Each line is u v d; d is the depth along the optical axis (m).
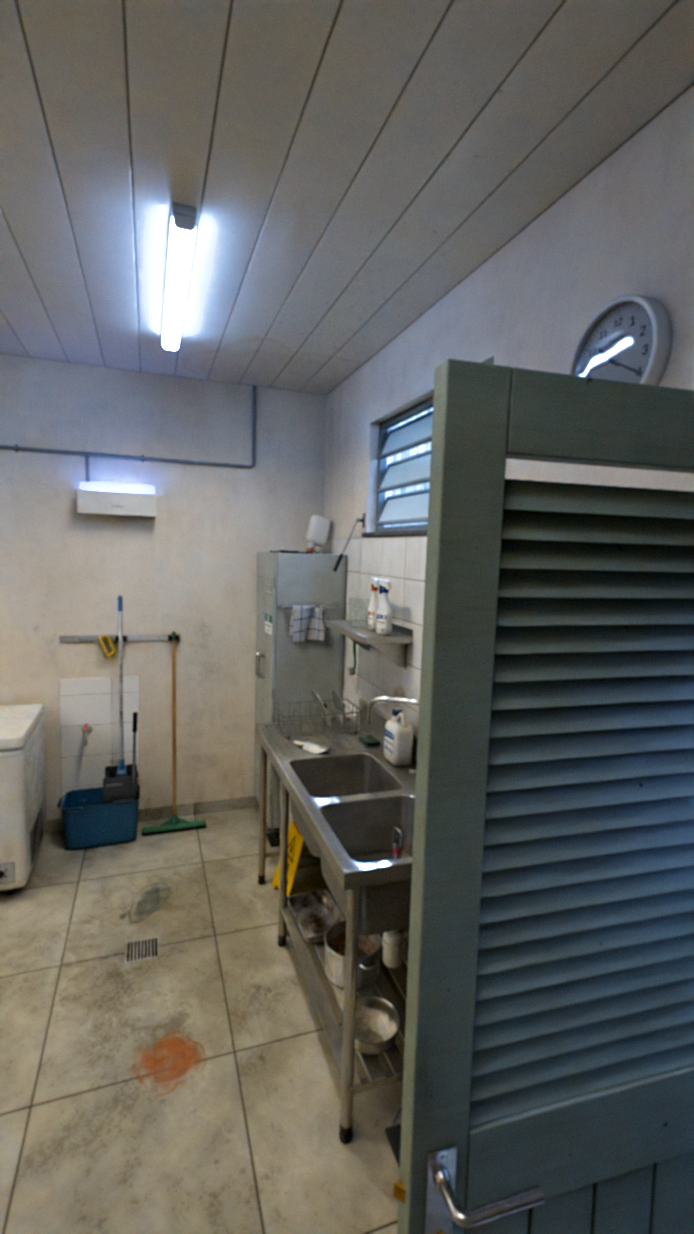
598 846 0.808
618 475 1.507
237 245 2.032
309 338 2.892
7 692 3.508
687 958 0.891
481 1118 0.797
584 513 0.761
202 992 2.402
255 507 3.860
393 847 2.014
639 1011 0.857
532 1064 0.824
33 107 1.436
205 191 1.736
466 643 0.700
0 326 2.888
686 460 0.764
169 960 2.579
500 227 1.875
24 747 2.931
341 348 3.021
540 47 1.224
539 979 0.802
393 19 1.169
